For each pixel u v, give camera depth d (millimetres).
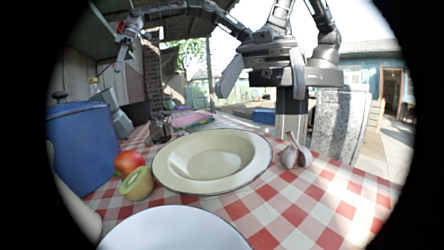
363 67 2548
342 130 931
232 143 261
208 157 231
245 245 55
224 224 74
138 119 545
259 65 193
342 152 944
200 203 126
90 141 114
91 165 108
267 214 103
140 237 58
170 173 139
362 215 56
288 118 710
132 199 98
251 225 92
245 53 195
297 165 173
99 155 129
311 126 2222
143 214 75
